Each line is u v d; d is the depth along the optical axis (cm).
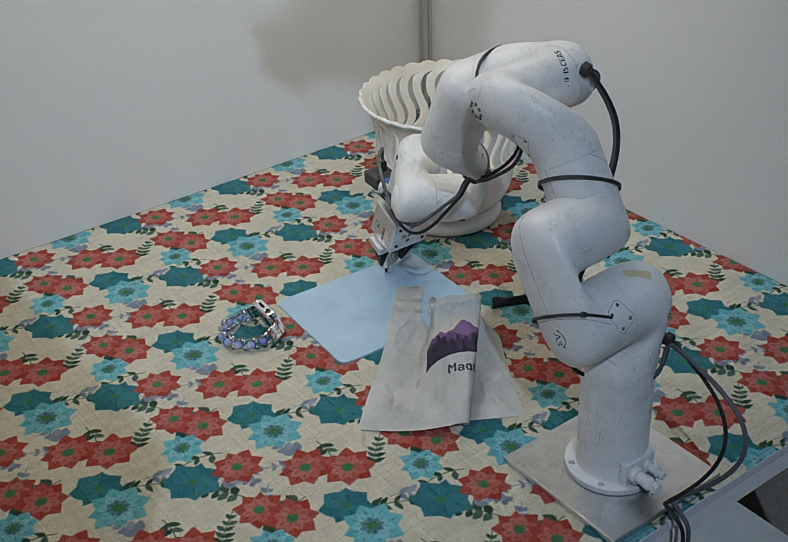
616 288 134.5
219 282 199.6
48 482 156.9
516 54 151.0
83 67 203.3
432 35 247.4
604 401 143.0
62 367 179.7
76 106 205.6
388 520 147.8
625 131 209.4
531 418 164.4
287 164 238.9
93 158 212.0
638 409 143.4
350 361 177.5
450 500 150.5
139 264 205.9
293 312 189.7
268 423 165.7
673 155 201.8
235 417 167.2
